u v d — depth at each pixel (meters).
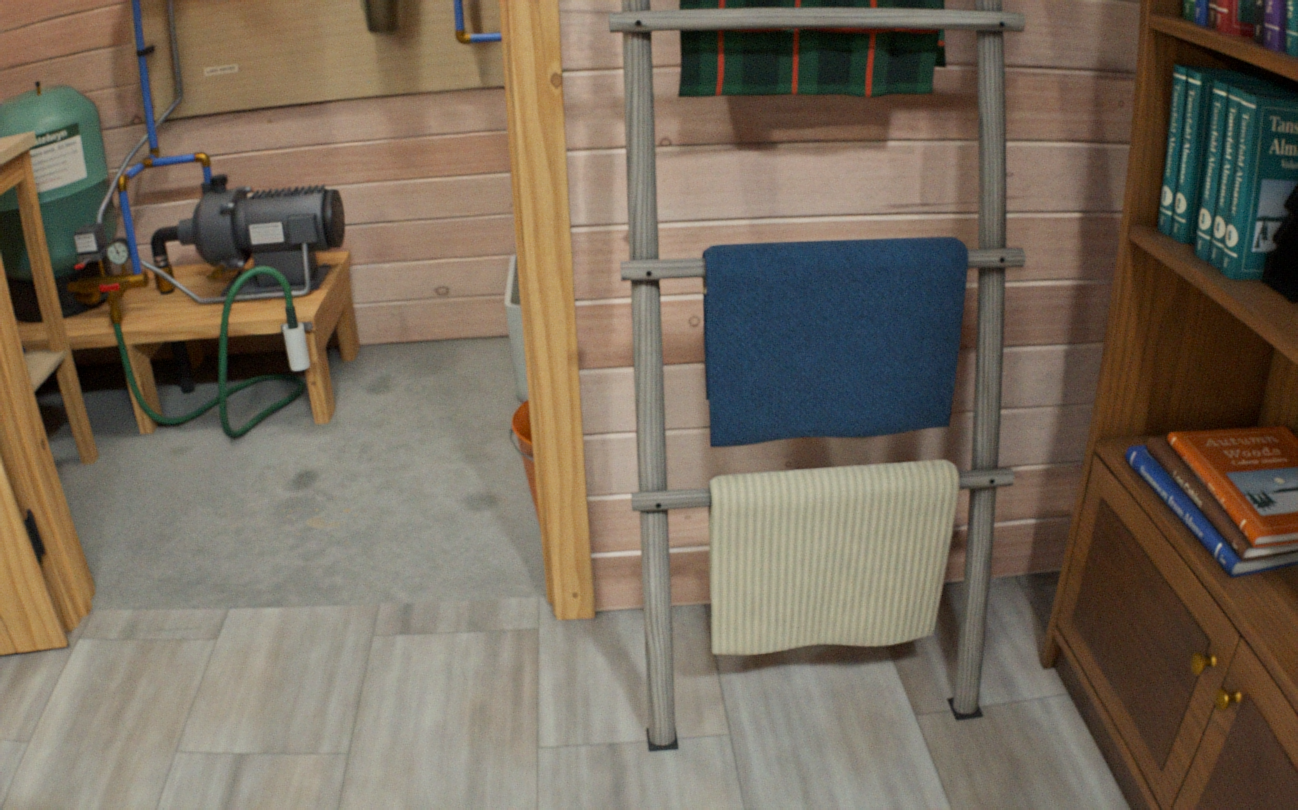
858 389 1.455
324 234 2.590
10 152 1.993
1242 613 1.122
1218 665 1.164
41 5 2.499
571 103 1.505
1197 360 1.467
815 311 1.404
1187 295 1.416
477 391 2.768
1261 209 1.131
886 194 1.602
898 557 1.519
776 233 1.619
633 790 1.532
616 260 1.621
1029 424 1.812
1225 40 1.056
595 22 1.453
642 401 1.456
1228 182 1.156
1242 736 1.090
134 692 1.712
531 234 1.575
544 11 1.425
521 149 1.515
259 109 2.725
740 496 1.460
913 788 1.506
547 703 1.710
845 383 1.452
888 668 1.758
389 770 1.570
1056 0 1.472
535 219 1.565
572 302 1.630
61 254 2.471
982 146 1.397
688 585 1.912
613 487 1.805
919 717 1.645
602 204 1.579
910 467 1.486
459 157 2.834
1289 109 1.072
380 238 2.920
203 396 2.793
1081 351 1.753
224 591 1.992
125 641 1.840
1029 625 1.836
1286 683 1.010
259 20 2.591
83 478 2.397
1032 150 1.582
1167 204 1.310
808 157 1.567
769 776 1.548
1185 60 1.254
